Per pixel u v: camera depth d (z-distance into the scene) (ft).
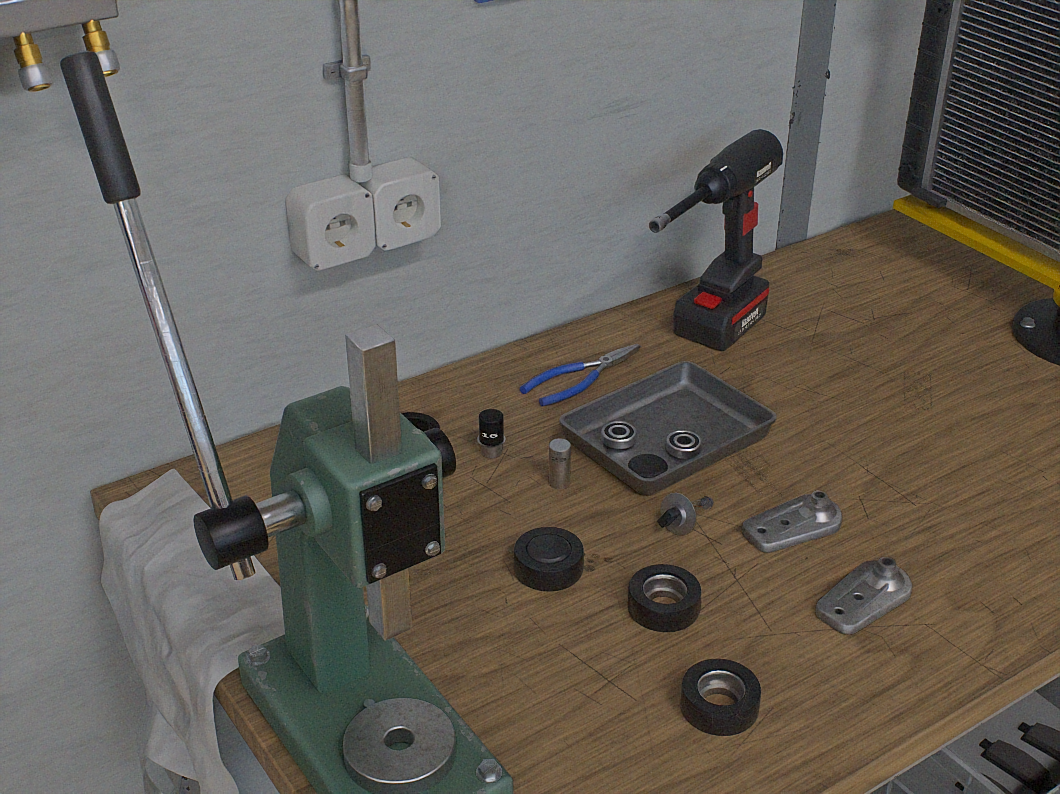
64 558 5.078
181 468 5.054
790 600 4.476
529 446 5.173
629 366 5.632
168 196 4.633
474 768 3.729
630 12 5.378
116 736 5.628
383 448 3.155
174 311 4.853
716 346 5.712
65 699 5.389
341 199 4.838
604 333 5.845
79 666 5.352
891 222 6.707
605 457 4.971
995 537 4.742
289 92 4.706
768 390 5.489
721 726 3.974
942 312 5.997
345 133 4.907
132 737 5.680
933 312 5.997
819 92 6.189
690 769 3.897
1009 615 4.421
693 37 5.622
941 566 4.616
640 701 4.110
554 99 5.367
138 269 3.062
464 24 4.975
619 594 4.498
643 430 5.252
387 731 3.760
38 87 3.895
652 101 5.659
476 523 4.797
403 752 3.698
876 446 5.179
